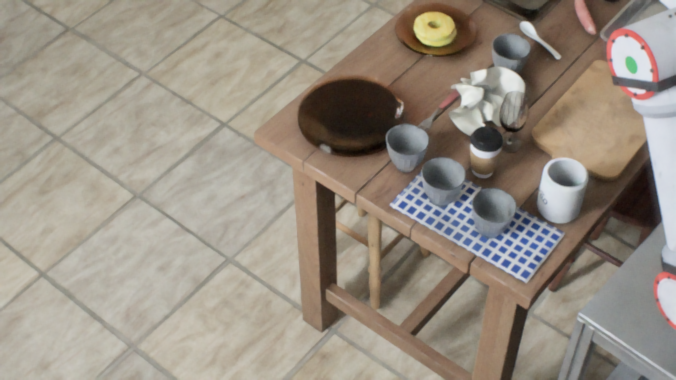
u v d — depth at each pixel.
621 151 2.139
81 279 2.894
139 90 3.389
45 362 2.717
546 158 2.152
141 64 3.471
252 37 3.552
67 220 3.034
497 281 1.955
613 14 2.454
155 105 3.342
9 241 2.984
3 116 3.321
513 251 1.992
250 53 3.499
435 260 2.925
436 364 2.493
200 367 2.706
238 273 2.904
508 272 1.961
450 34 2.362
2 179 3.147
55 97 3.375
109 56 3.501
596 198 2.079
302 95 2.281
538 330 2.768
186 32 3.574
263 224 3.017
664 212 1.655
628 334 1.836
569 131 2.178
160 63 3.473
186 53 3.504
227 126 3.281
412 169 2.126
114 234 2.998
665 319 1.855
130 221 3.030
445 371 2.485
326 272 2.588
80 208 3.063
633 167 2.133
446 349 2.734
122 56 3.499
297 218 2.452
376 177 2.122
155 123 3.289
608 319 1.857
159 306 2.833
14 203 3.079
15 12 3.665
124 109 3.332
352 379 2.678
